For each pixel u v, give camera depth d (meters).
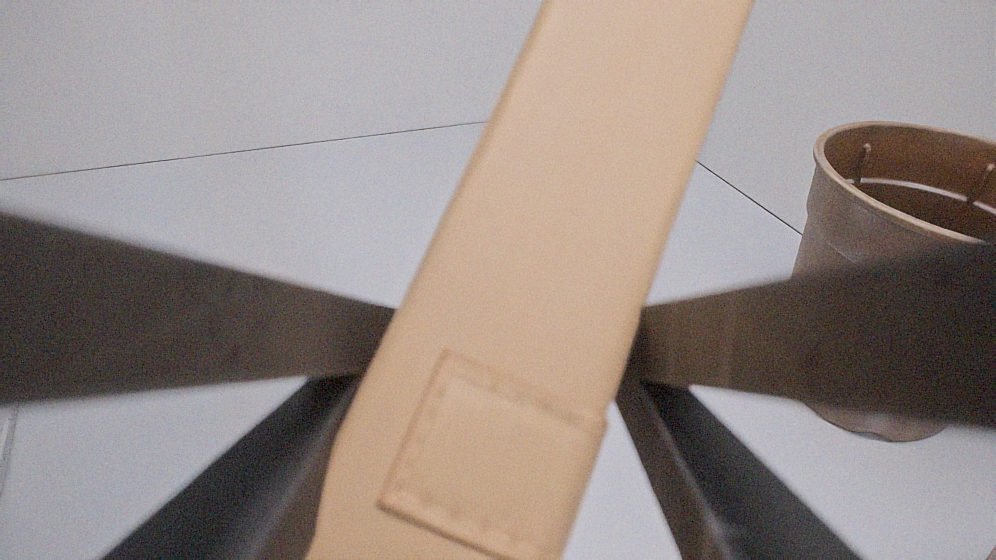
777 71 0.591
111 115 0.602
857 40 0.512
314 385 0.079
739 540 0.058
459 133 0.741
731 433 0.073
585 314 0.079
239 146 0.668
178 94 0.615
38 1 0.531
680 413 0.076
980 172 0.413
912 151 0.426
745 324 0.053
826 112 0.552
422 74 0.706
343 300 0.073
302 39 0.633
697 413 0.076
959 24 0.441
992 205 0.413
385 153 0.688
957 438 0.410
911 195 0.436
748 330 0.053
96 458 0.358
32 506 0.333
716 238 0.589
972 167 0.415
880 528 0.353
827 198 0.360
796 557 0.057
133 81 0.593
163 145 0.636
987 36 0.426
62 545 0.317
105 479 0.348
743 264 0.557
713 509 0.062
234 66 0.621
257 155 0.666
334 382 0.080
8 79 0.553
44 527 0.324
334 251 0.535
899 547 0.344
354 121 0.704
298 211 0.582
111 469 0.353
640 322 0.081
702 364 0.062
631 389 0.085
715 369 0.059
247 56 0.621
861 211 0.336
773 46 0.590
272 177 0.630
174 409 0.390
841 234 0.353
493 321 0.078
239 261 0.515
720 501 0.063
